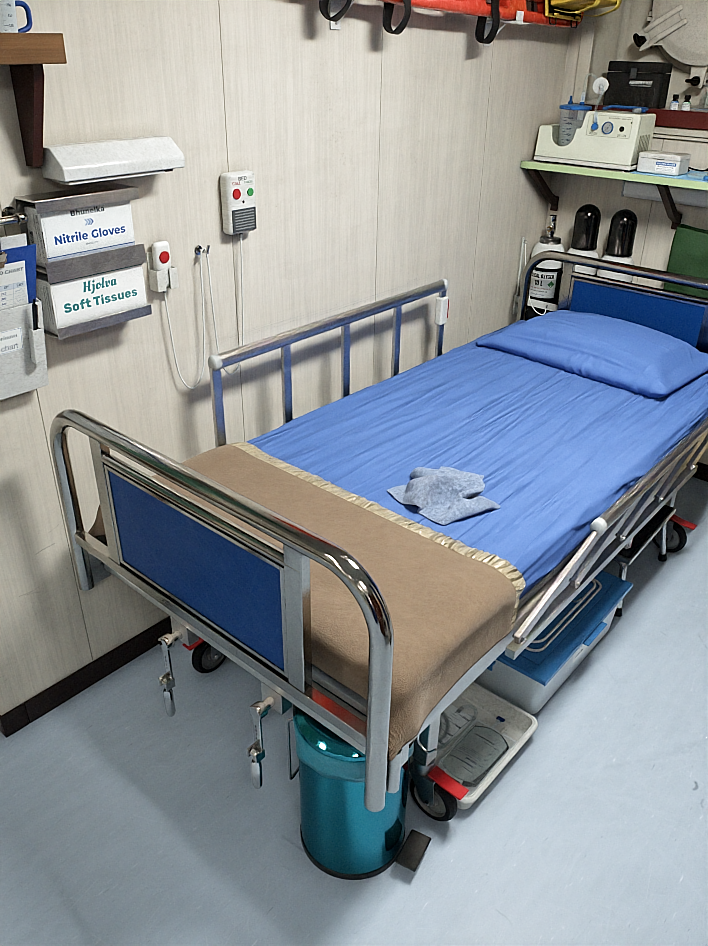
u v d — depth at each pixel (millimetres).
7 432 1665
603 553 1867
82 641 2031
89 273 1596
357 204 2284
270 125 1934
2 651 1844
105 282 1643
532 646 2014
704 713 2034
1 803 1762
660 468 1964
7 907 1543
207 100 1768
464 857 1661
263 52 1841
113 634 2109
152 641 2227
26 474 1736
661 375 2346
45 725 1973
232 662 2191
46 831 1701
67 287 1578
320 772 1452
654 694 2096
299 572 1195
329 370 2446
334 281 2321
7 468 1694
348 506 1735
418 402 2291
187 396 2028
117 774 1842
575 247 2994
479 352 2685
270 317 2165
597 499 1817
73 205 1518
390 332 2629
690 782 1838
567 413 2232
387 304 2382
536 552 1621
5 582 1787
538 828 1726
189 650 2042
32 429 1710
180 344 1952
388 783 1323
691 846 1685
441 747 1917
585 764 1885
